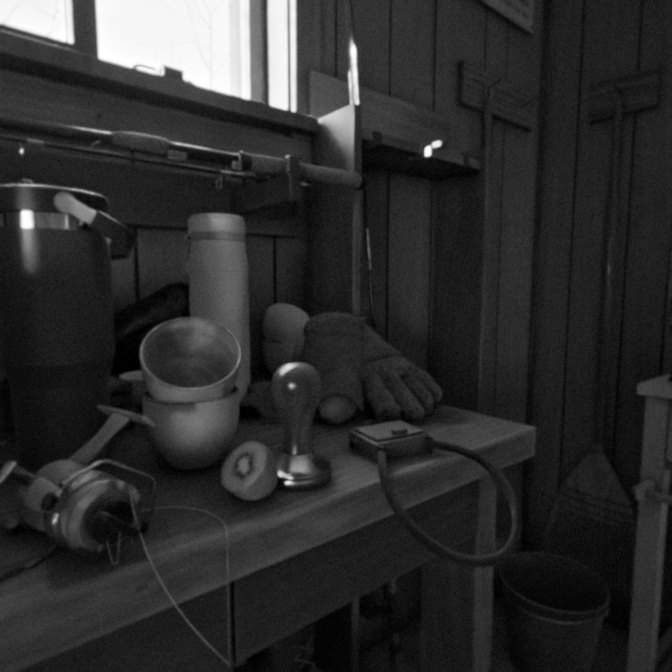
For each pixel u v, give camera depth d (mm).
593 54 1345
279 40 916
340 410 552
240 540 322
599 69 1335
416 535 356
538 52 1431
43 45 621
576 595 1290
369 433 461
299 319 834
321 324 697
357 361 625
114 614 274
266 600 379
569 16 1389
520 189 1431
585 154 1379
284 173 710
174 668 332
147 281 775
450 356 1178
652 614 939
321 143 894
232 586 361
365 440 454
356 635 928
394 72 1075
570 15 1386
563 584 1317
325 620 986
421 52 1123
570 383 1455
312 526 361
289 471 385
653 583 933
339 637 951
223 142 810
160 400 400
